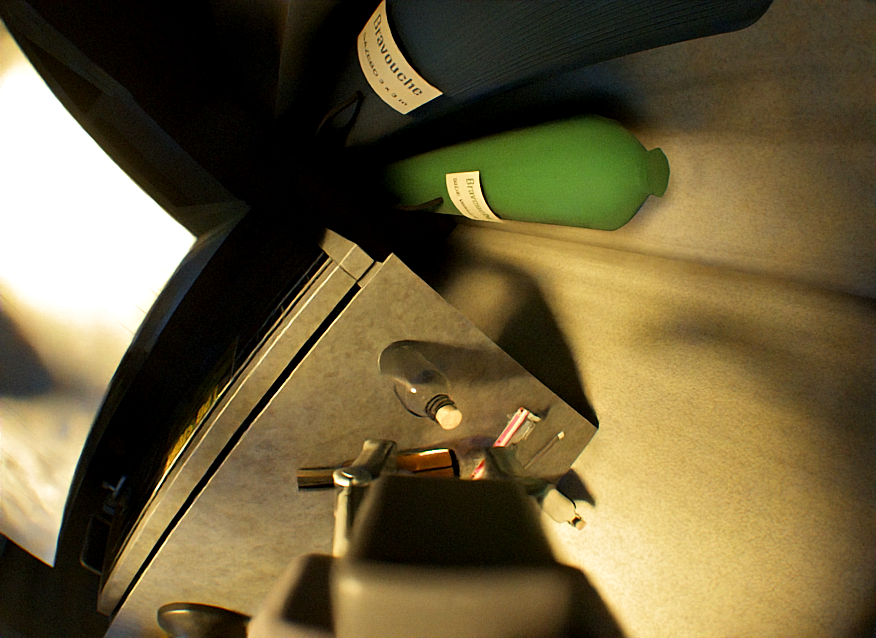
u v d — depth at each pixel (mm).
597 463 466
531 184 461
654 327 570
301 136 1036
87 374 183
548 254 911
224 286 968
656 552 307
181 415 389
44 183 152
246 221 984
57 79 550
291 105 937
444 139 878
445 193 695
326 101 664
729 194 416
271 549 246
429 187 744
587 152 390
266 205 1011
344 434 279
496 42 244
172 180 736
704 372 451
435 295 309
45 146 147
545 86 510
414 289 298
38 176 147
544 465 438
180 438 319
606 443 482
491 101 630
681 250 593
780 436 303
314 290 296
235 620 205
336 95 578
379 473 98
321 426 267
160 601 166
